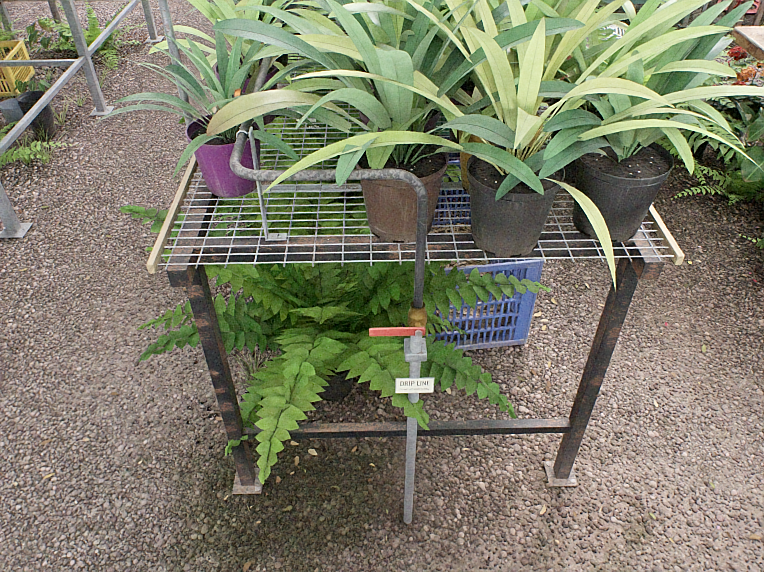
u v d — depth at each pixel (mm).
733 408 1806
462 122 821
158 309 2131
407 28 971
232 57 1091
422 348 1136
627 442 1714
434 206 1076
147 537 1510
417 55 905
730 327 2060
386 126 947
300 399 1397
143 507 1572
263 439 1330
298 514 1557
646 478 1633
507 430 1484
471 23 936
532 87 843
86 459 1679
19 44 3502
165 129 3145
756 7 4605
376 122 941
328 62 921
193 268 1094
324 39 917
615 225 1066
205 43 4074
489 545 1496
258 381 1545
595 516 1552
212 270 1455
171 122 3200
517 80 1017
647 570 1443
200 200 1215
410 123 938
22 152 2626
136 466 1662
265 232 1091
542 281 2241
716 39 956
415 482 1623
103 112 3278
